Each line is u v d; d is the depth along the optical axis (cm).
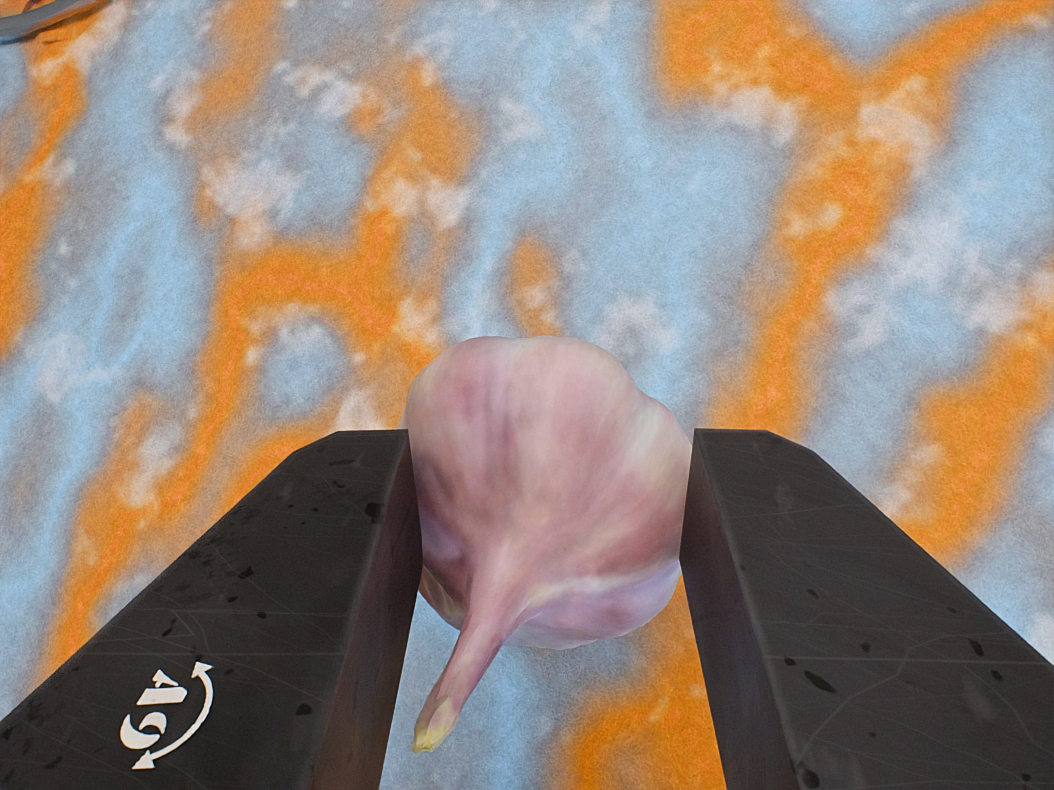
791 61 25.4
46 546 26.3
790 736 6.4
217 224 28.5
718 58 26.0
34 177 31.1
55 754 6.4
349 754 7.3
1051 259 21.9
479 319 25.2
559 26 27.8
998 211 22.6
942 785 6.0
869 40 25.0
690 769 20.3
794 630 7.3
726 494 9.1
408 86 28.4
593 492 10.7
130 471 26.4
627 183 25.4
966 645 7.1
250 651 7.2
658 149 25.6
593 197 25.6
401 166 27.5
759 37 25.9
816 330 22.8
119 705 6.8
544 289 25.0
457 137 27.4
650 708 20.9
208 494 25.5
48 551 26.2
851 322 22.6
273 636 7.4
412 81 28.5
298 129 29.0
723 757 8.6
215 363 26.9
